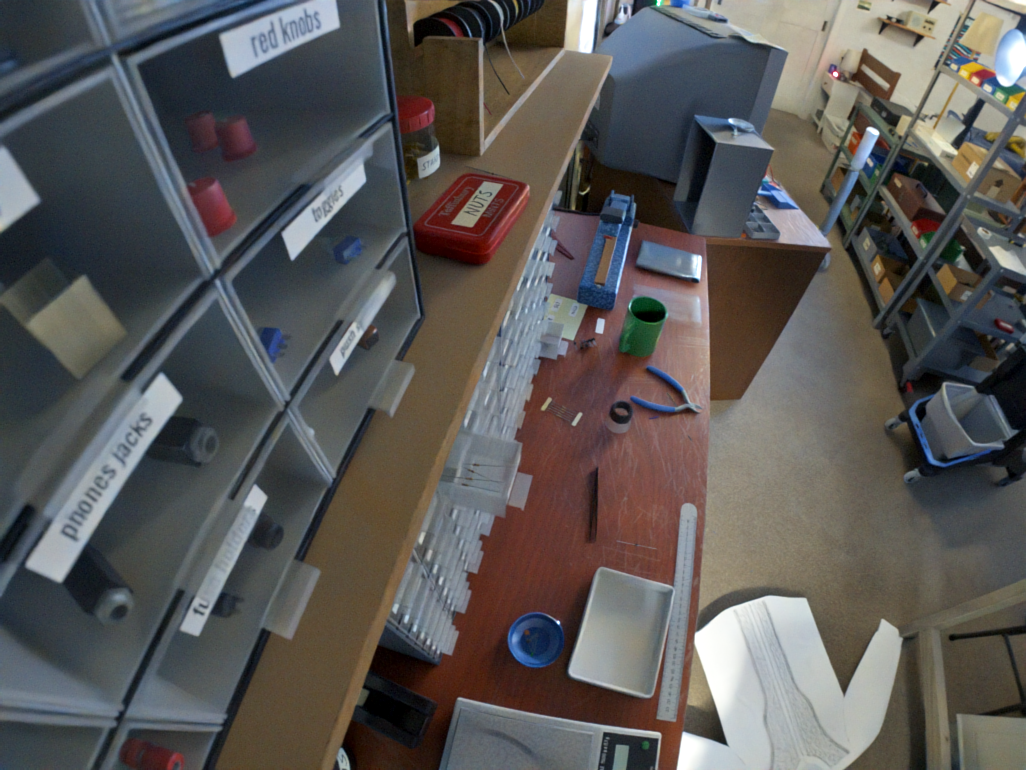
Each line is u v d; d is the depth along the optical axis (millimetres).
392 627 319
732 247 1272
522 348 692
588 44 1803
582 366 852
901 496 1630
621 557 642
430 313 295
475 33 414
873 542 1513
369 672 491
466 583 614
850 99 3680
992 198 1556
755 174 1083
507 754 440
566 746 447
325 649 175
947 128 1855
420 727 455
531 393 812
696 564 636
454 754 438
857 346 2147
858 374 2028
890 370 2057
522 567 631
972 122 1833
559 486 708
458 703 483
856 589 1408
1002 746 892
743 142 1031
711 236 1241
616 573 603
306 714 158
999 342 2096
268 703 159
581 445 753
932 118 3390
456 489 461
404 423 245
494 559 637
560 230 1111
